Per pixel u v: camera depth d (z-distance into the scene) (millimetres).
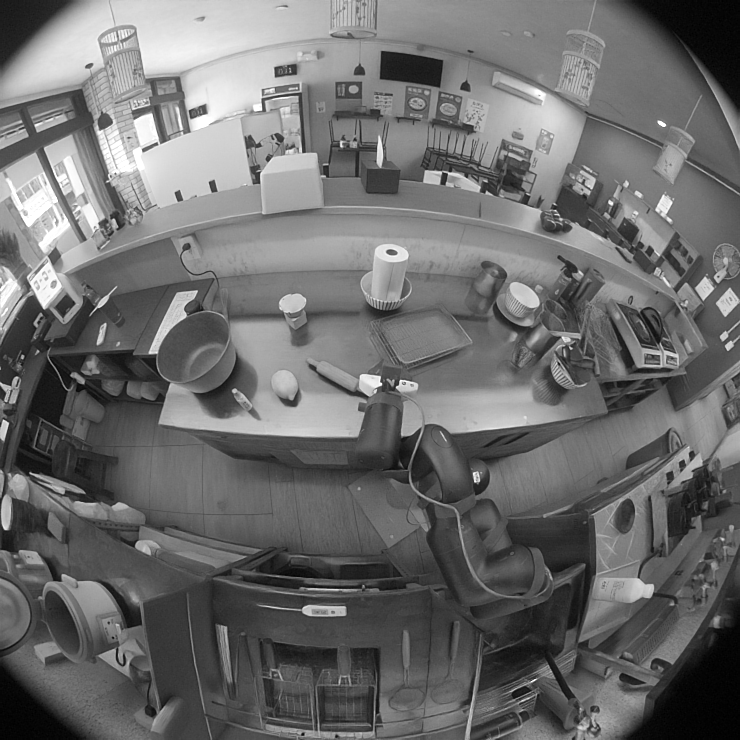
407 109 2621
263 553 941
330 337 880
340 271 1078
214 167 1358
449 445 370
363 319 926
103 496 1113
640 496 487
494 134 2736
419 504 509
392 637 390
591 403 739
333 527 1210
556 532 657
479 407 745
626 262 891
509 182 3509
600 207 2437
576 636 248
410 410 741
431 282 1054
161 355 678
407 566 1085
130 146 1318
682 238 975
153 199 1964
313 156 772
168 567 447
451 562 292
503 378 801
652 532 375
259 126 1856
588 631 240
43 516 374
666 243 1297
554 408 735
